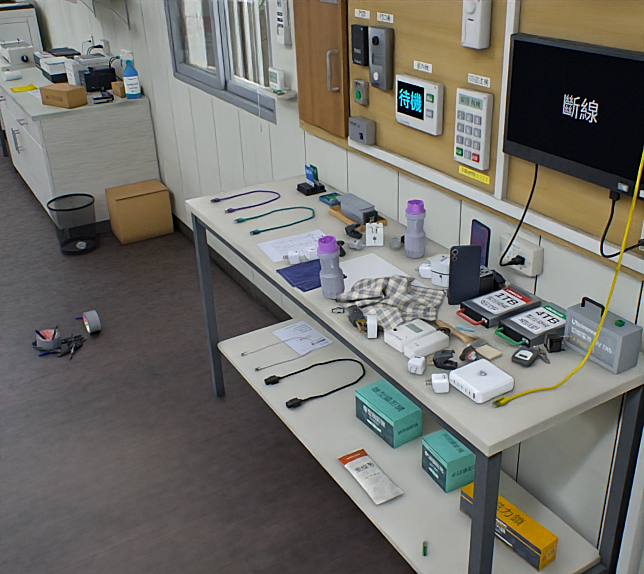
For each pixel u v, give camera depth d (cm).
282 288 209.7
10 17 615.4
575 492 197.2
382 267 207.3
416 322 174.4
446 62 193.2
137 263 410.4
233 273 385.9
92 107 420.2
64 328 348.5
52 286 388.5
